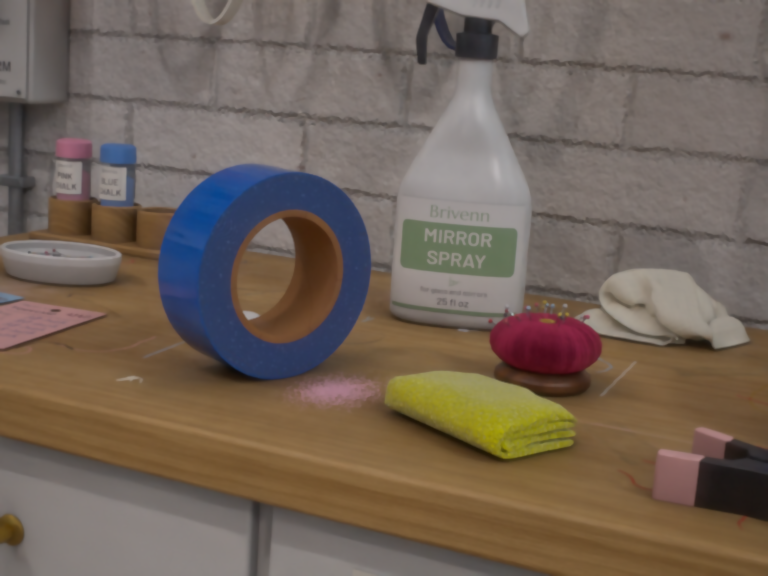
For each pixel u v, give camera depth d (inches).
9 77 49.16
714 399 30.89
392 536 24.91
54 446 27.58
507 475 24.23
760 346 37.30
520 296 36.93
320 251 30.94
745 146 39.53
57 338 32.51
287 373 30.16
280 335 29.94
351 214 30.47
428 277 36.64
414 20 43.91
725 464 22.82
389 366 31.98
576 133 41.93
